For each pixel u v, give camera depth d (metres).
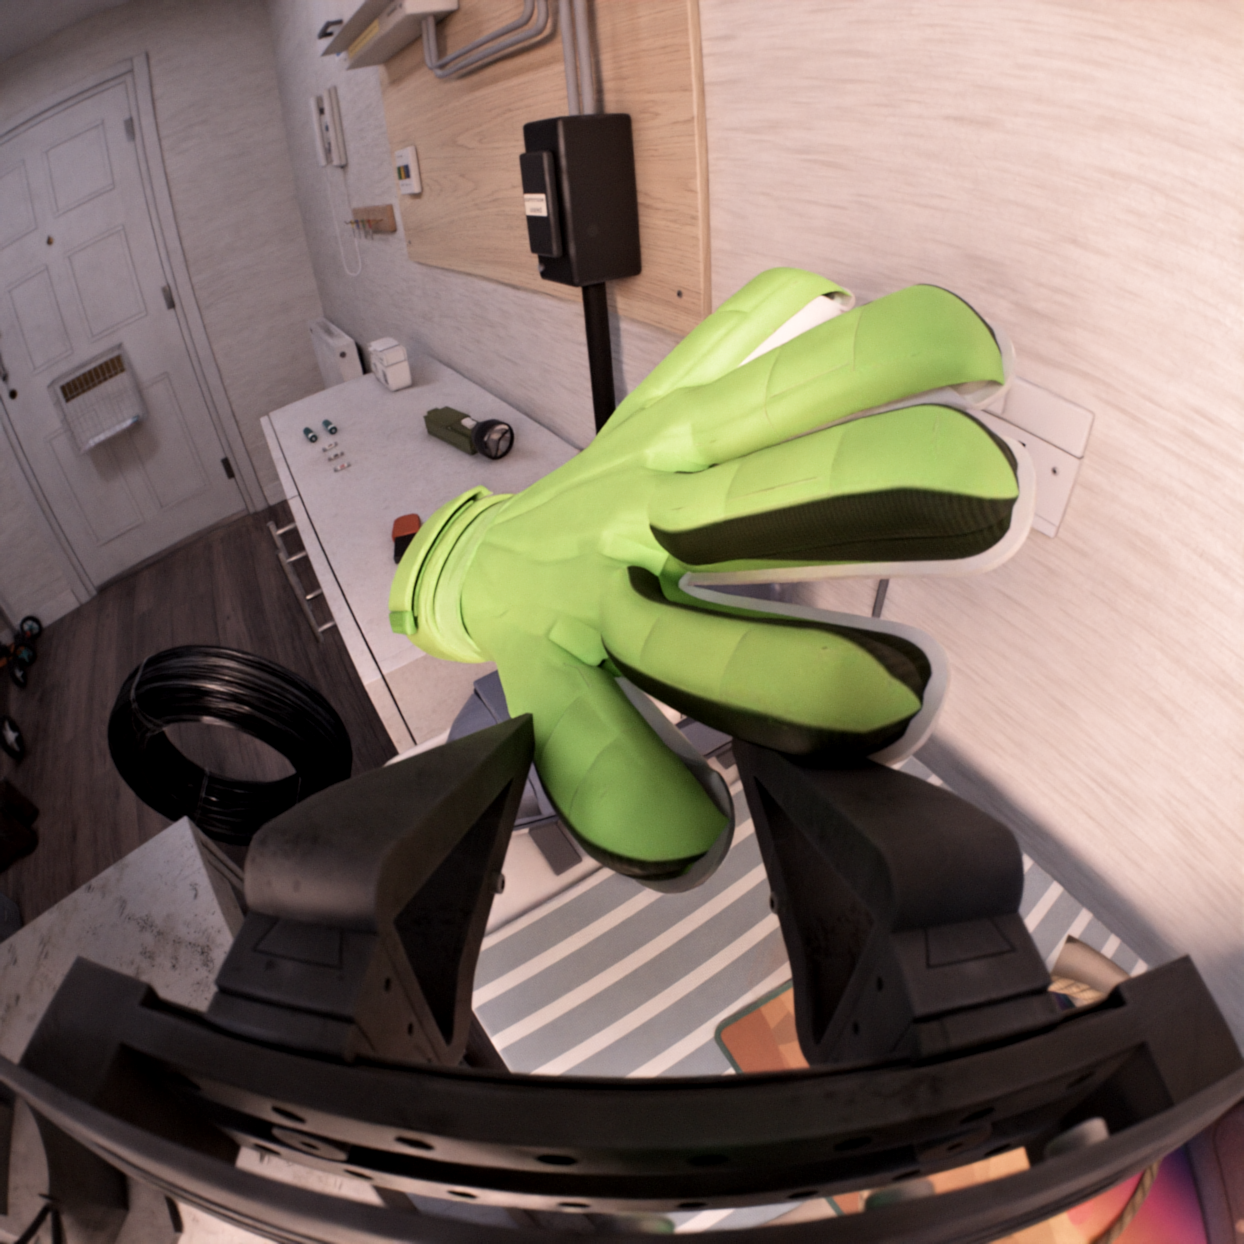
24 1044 0.261
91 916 0.360
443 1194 0.061
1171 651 0.284
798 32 0.284
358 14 0.515
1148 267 0.206
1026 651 0.388
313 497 0.787
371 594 0.621
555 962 0.341
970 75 0.221
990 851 0.068
